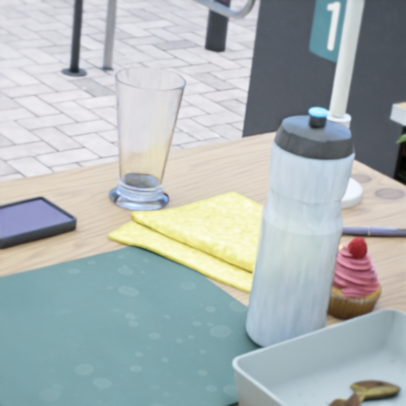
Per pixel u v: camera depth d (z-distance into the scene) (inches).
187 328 41.80
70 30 205.17
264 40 141.27
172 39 207.18
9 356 38.76
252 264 45.95
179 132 164.23
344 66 52.26
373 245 50.39
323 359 39.76
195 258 46.90
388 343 41.56
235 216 51.19
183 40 207.78
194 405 37.34
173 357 39.88
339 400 38.07
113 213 50.39
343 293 43.36
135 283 44.48
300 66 136.97
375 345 41.37
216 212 51.30
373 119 129.01
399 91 125.23
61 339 40.13
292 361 38.80
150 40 205.16
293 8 136.22
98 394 37.30
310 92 136.36
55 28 205.20
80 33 180.23
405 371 40.69
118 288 43.96
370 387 38.93
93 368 38.67
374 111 128.68
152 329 41.45
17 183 52.17
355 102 130.78
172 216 50.29
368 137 130.10
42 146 153.45
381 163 129.19
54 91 174.29
